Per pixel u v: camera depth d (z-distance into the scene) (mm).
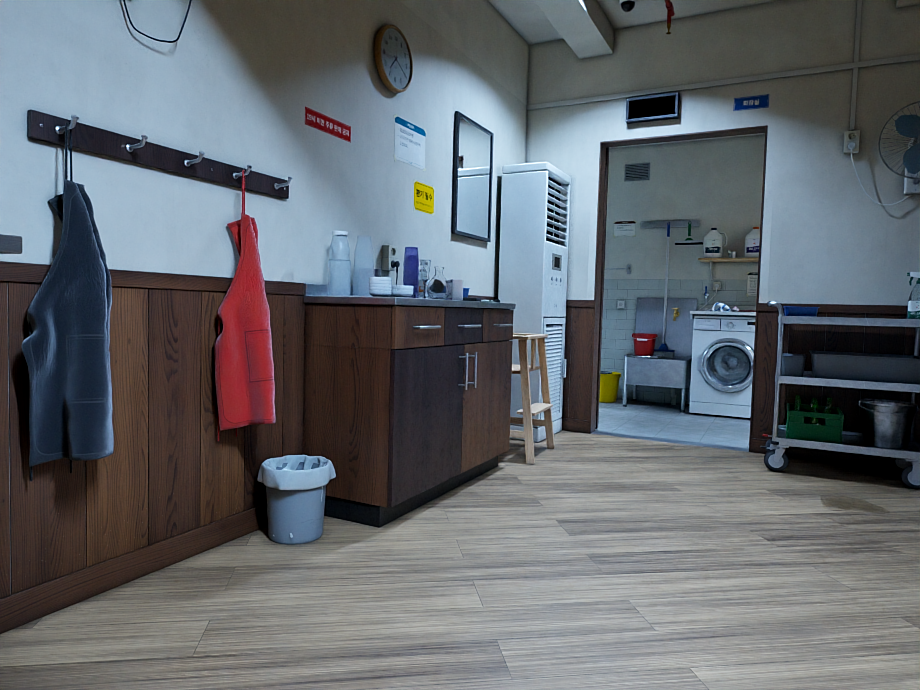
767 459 3530
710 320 5365
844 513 2797
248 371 2174
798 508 2853
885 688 1476
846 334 3753
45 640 1585
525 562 2157
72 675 1441
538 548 2288
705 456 3854
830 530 2568
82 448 1619
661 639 1671
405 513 2624
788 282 3881
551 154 4545
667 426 4851
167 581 1937
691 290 5981
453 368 2816
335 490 2534
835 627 1761
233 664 1502
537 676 1486
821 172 3781
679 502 2895
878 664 1578
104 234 1806
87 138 1730
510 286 4160
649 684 1466
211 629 1660
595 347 4490
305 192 2546
